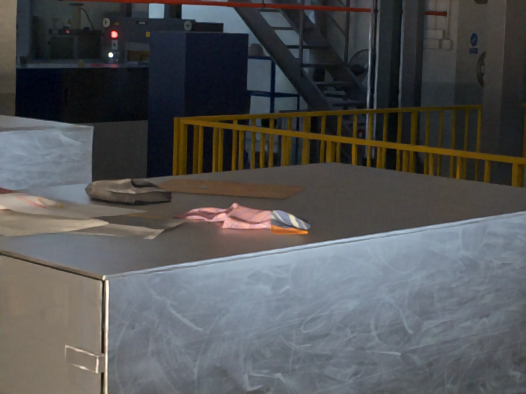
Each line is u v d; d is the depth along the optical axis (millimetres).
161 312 2189
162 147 11109
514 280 2975
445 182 3456
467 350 2868
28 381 3122
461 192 3263
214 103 11145
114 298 2111
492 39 8461
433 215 2859
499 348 2962
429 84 13479
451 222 2769
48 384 3167
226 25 19373
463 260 2816
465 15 13261
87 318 3234
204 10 19676
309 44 14500
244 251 2346
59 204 2770
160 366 2202
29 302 3099
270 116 9300
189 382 2256
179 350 2230
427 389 2774
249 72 19111
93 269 2134
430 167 7238
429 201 3079
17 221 2568
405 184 3384
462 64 13317
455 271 2799
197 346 2260
